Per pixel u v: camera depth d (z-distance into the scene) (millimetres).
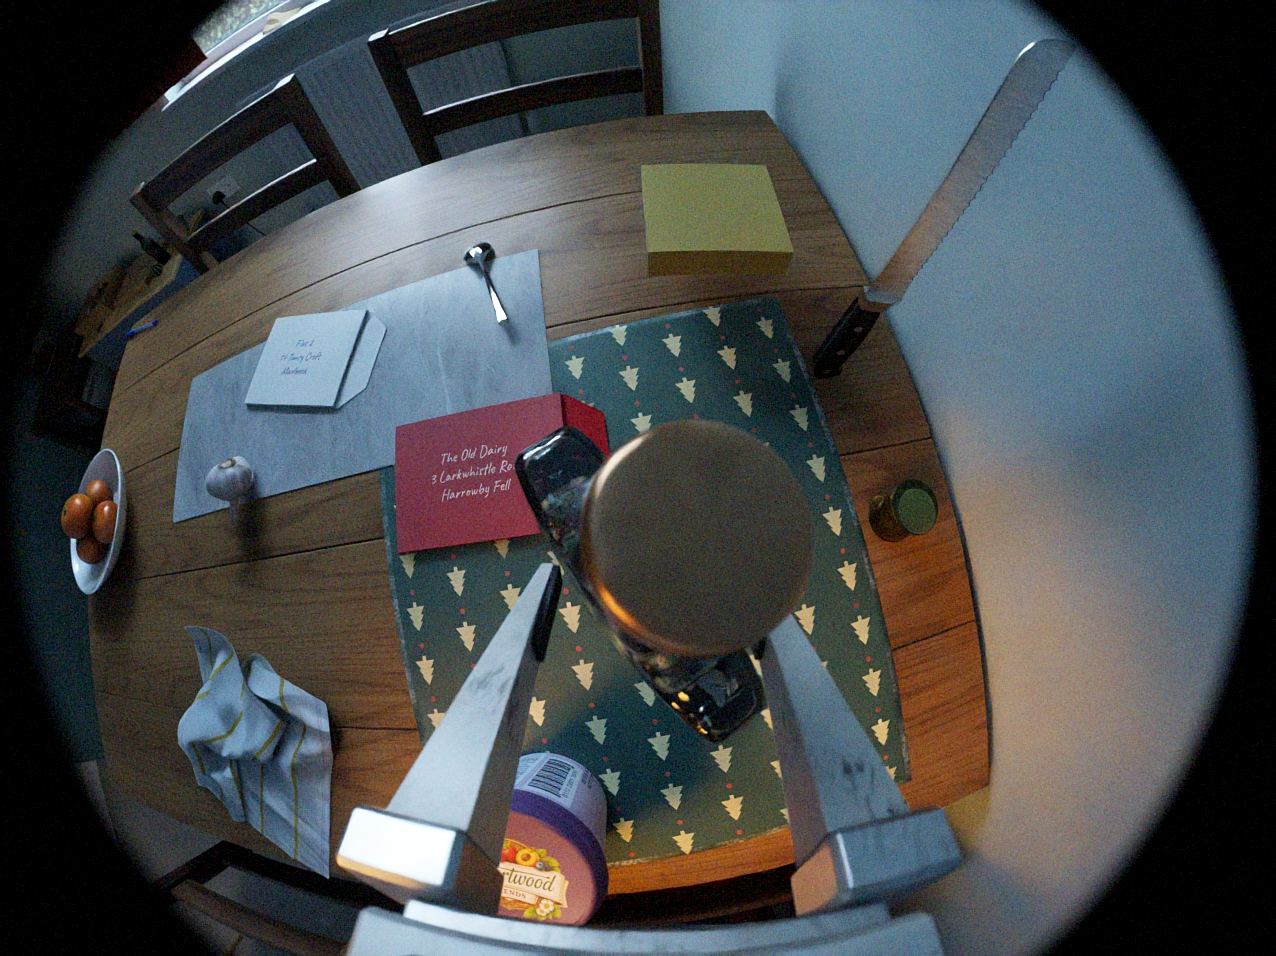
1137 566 158
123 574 368
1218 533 98
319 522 366
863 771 61
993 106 108
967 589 319
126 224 889
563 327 397
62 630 860
